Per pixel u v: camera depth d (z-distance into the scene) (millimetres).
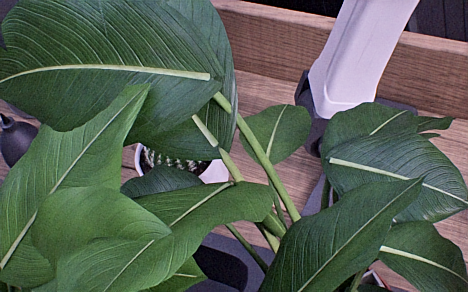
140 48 671
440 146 1122
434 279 725
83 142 687
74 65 691
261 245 1099
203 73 665
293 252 647
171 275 542
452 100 1114
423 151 776
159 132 670
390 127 811
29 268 703
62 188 689
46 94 707
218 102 681
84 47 683
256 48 1199
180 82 669
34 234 699
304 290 621
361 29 904
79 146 688
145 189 856
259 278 1012
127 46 673
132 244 613
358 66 945
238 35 1193
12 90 729
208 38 696
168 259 551
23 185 718
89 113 690
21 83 721
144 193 855
